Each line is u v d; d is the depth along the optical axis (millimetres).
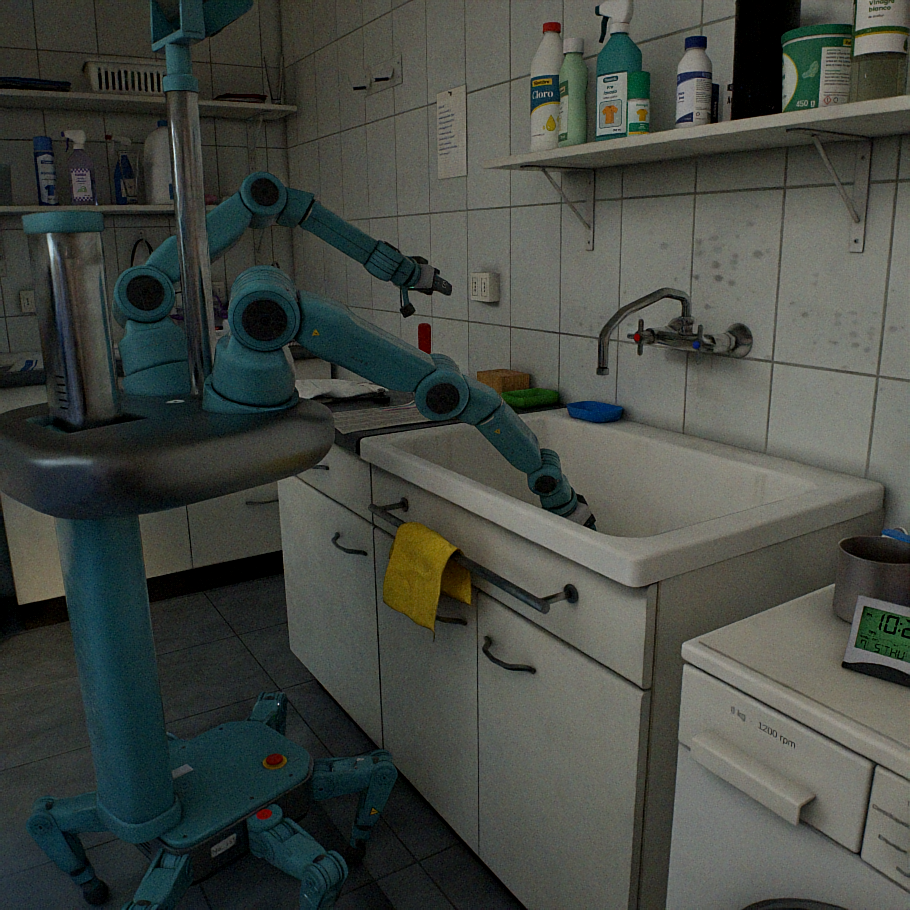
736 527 1102
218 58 3020
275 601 2967
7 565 2989
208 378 1315
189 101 1285
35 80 2564
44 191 2693
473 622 1413
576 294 1875
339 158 2834
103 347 1207
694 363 1604
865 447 1316
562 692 1215
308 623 2169
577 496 1605
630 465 1655
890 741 671
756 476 1391
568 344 1925
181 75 1268
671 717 1105
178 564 2920
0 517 2944
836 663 796
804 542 1191
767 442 1484
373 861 1689
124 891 1603
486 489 1290
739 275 1480
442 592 1384
